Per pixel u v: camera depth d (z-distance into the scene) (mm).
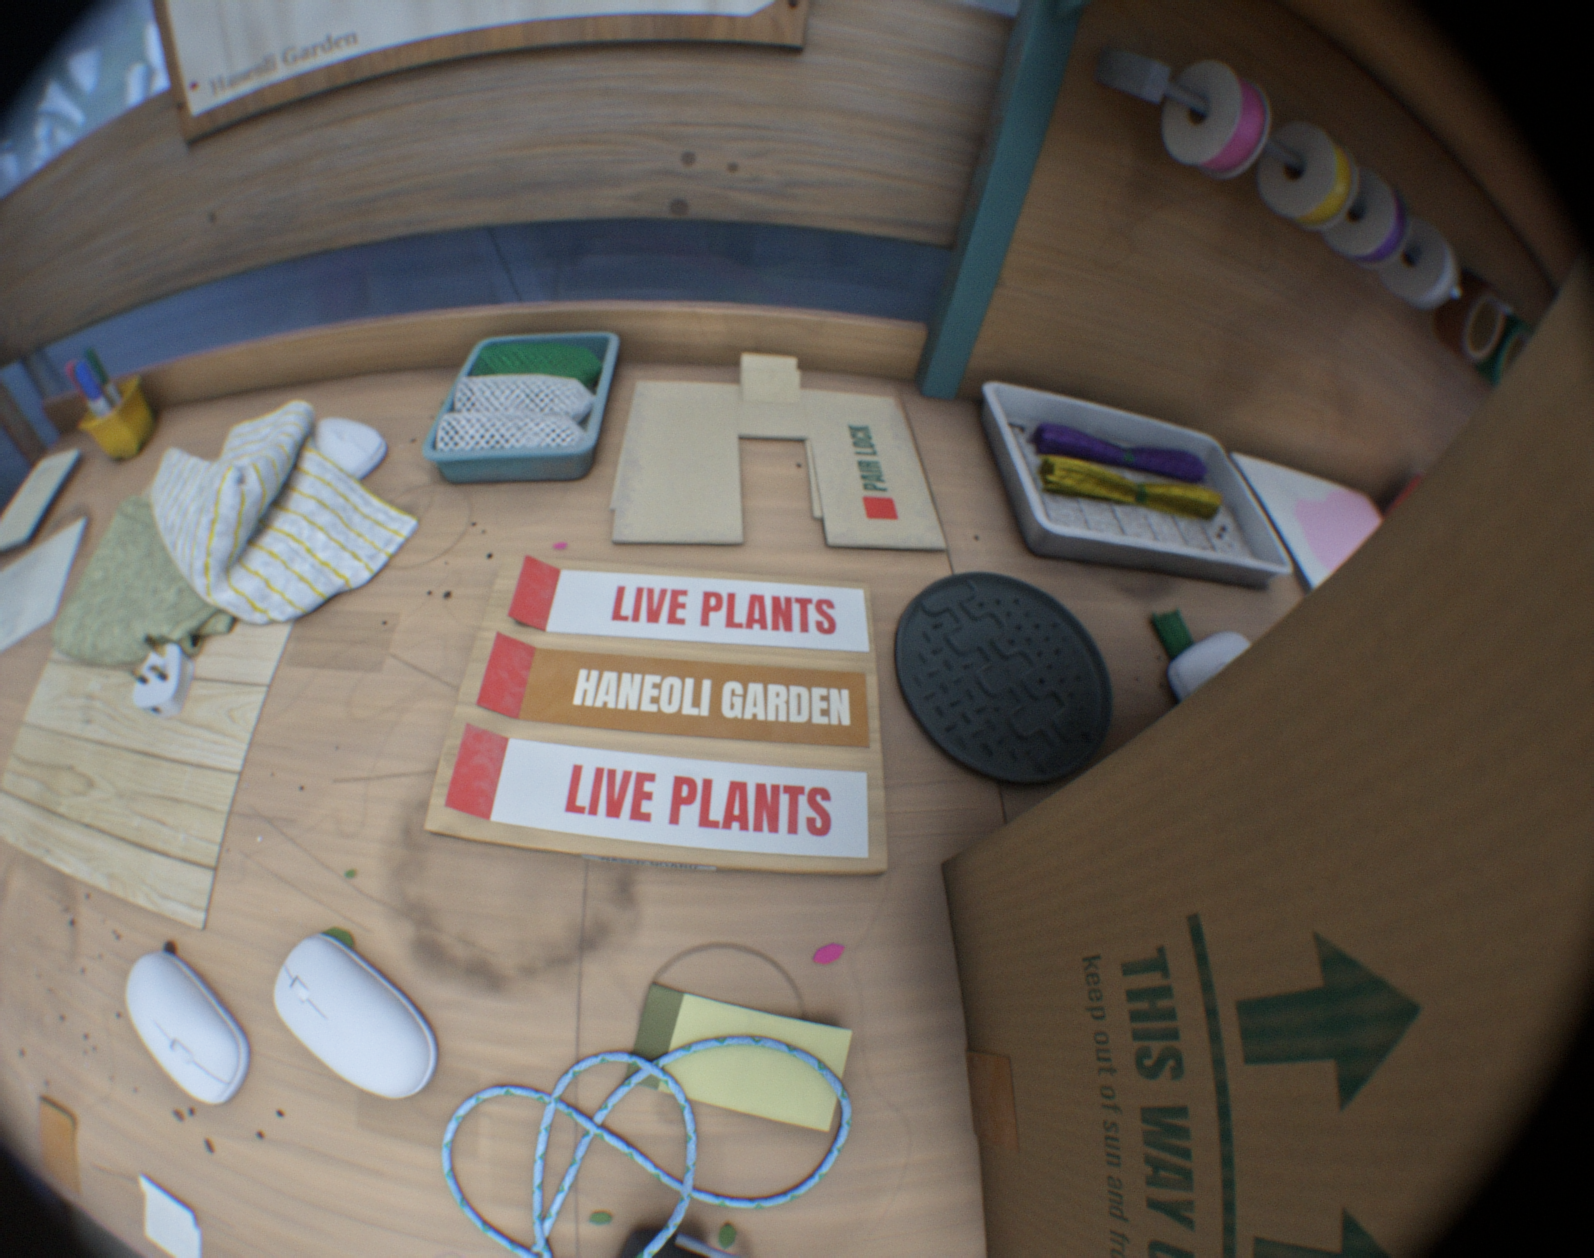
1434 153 205
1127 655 401
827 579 412
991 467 502
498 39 296
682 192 441
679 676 346
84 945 198
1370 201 239
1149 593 438
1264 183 287
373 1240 160
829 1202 206
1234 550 483
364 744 313
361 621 359
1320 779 93
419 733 322
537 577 365
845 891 298
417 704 332
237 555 328
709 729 329
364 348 491
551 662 343
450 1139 201
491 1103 218
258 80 259
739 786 313
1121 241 396
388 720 324
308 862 269
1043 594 408
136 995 176
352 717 321
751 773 317
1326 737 92
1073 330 480
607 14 293
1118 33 244
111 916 216
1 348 349
